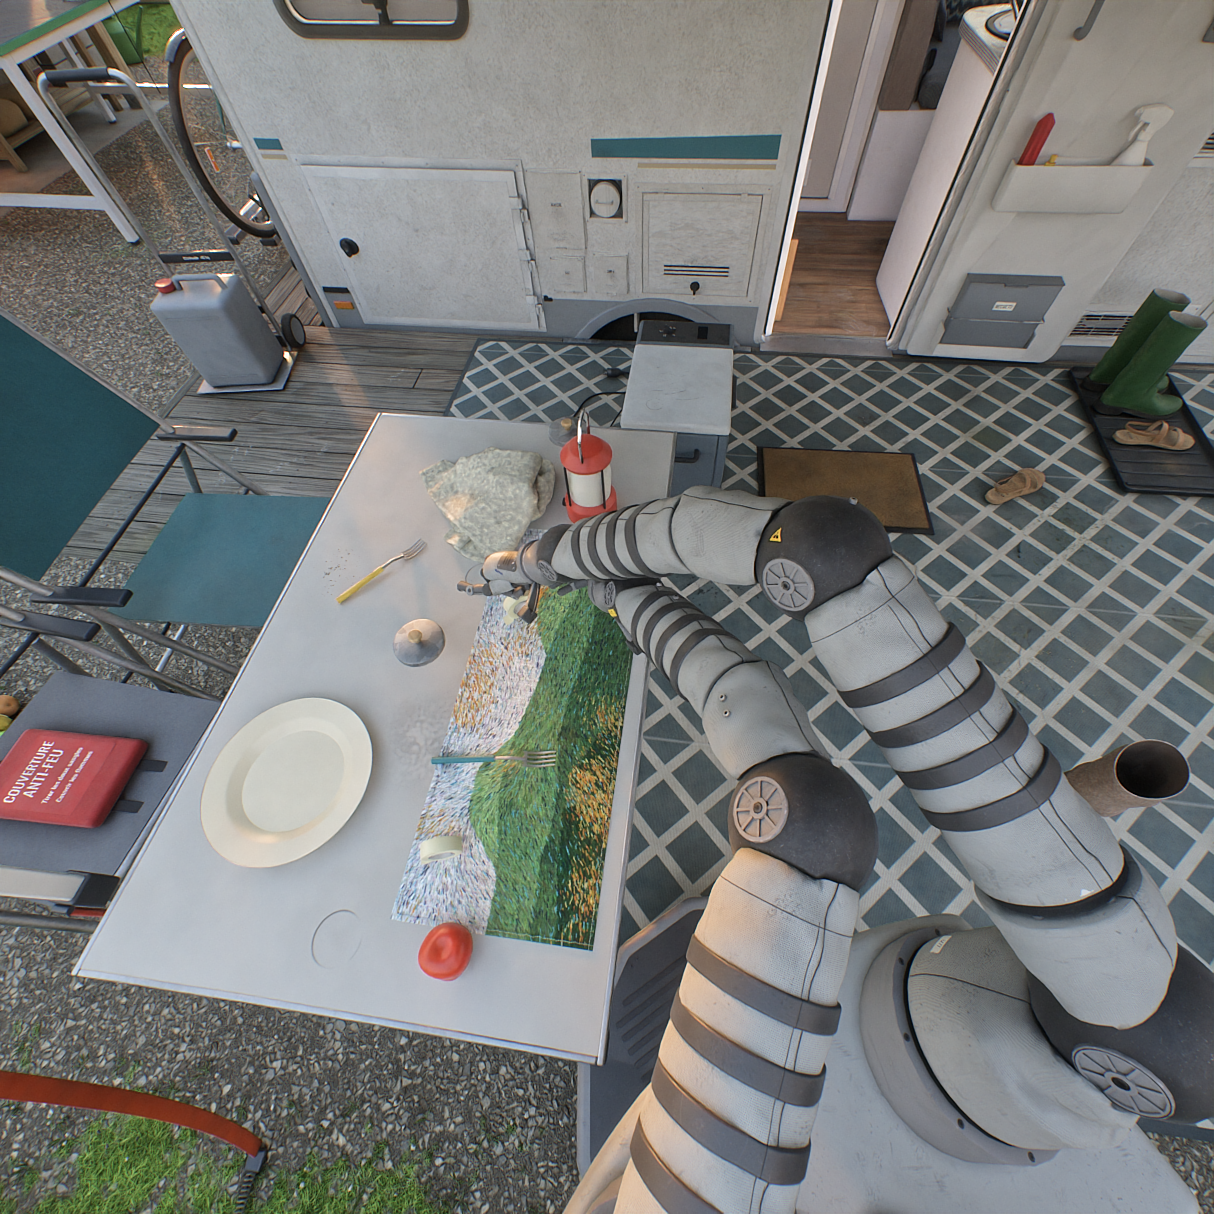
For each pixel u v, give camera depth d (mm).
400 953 732
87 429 1273
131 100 4404
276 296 2946
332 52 1921
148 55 5153
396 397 2464
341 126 2093
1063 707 1602
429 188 2205
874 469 2101
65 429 1242
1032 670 1665
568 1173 1133
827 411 2306
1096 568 1849
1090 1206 490
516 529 1072
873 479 2075
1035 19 1644
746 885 364
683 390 1800
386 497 1168
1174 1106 366
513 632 982
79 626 1114
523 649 963
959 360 2457
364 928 748
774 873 356
